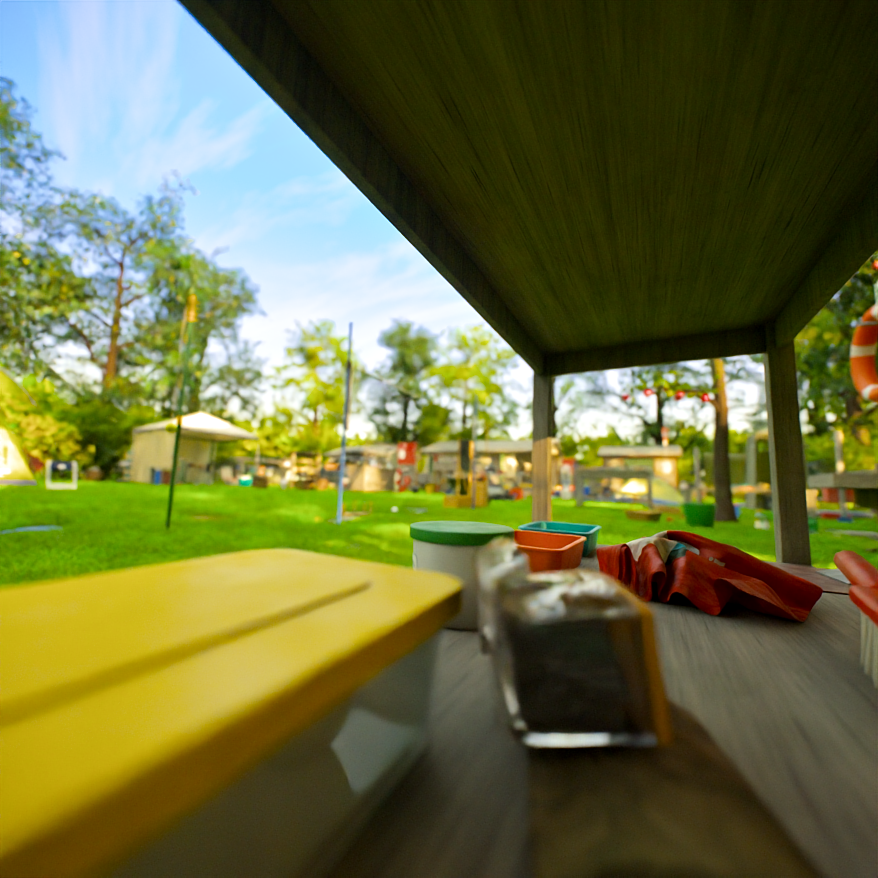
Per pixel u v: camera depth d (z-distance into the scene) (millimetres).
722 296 722
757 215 510
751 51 322
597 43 321
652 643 161
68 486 6511
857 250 492
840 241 534
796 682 271
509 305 788
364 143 397
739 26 305
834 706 241
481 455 20764
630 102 368
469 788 165
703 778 150
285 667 103
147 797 67
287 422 29069
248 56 286
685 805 134
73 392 15204
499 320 751
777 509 786
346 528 2595
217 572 196
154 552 1551
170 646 109
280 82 306
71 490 5752
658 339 935
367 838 140
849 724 223
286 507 4288
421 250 516
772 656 313
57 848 57
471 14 304
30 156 15562
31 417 12224
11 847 53
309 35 322
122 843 64
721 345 872
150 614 134
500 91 362
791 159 424
